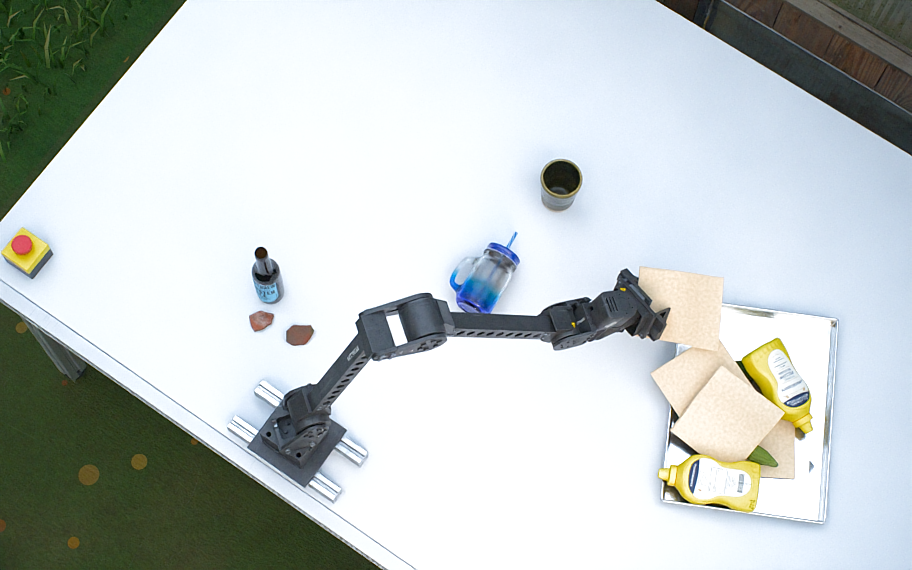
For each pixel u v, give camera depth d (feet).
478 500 10.523
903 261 11.086
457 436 10.656
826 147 11.347
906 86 11.949
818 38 12.129
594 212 11.169
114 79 14.432
